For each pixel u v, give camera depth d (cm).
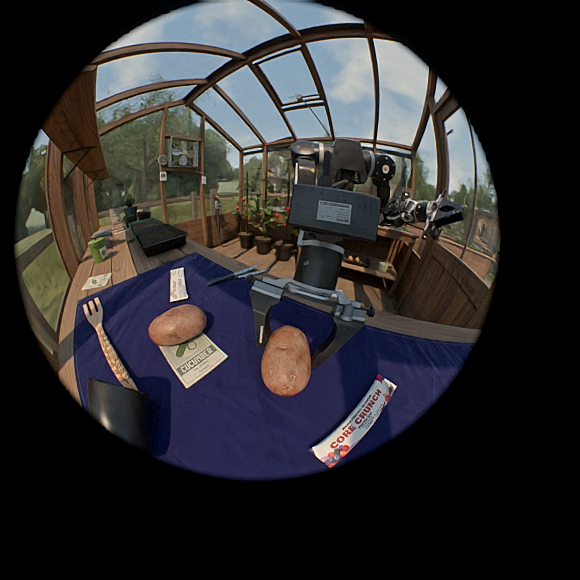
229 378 13.5
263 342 15.4
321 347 13.7
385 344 14.5
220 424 6.8
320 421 6.4
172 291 28.4
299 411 8.5
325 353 12.3
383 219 39.7
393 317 19.6
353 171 38.7
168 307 25.2
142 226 75.0
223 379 13.3
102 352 9.8
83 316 13.7
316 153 39.3
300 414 8.0
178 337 15.8
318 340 19.3
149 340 16.6
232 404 9.8
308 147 39.8
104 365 8.0
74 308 13.8
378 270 126.0
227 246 257.0
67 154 17.0
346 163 36.7
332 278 13.9
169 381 11.0
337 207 8.4
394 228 103.0
